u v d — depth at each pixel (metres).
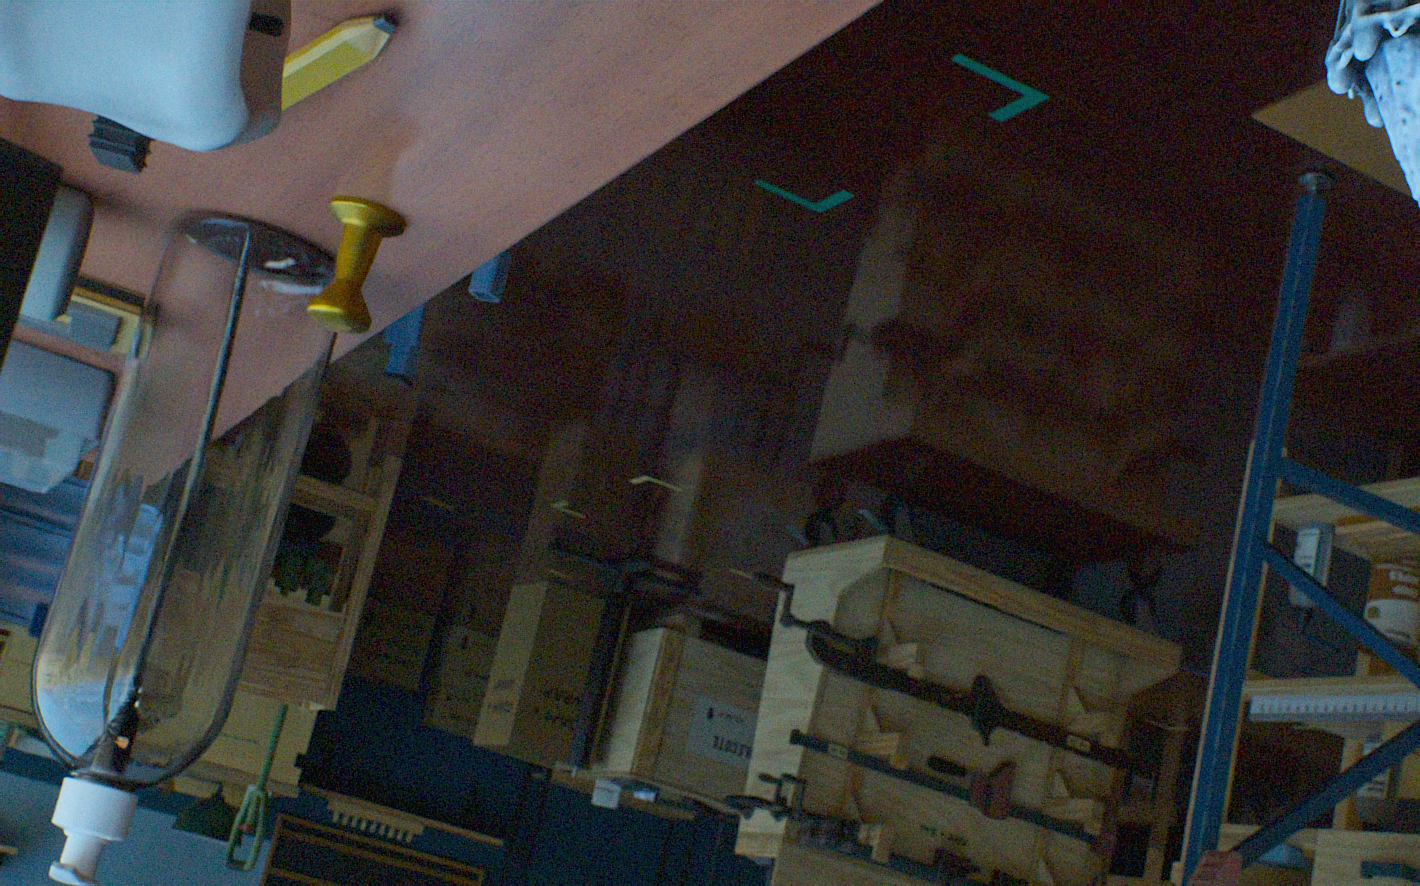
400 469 6.753
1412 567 4.273
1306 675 6.241
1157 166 3.250
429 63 0.691
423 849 9.703
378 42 0.668
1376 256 3.367
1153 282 3.689
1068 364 4.198
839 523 5.941
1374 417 4.055
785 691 5.618
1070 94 3.094
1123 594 5.879
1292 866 4.036
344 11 0.670
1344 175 3.129
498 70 0.682
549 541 7.172
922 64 3.120
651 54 0.641
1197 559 5.336
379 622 9.514
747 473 5.670
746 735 7.954
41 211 0.067
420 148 0.767
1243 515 3.036
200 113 0.578
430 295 0.936
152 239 0.965
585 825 10.045
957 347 4.269
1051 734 5.677
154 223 0.941
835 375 4.650
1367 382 3.891
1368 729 4.189
